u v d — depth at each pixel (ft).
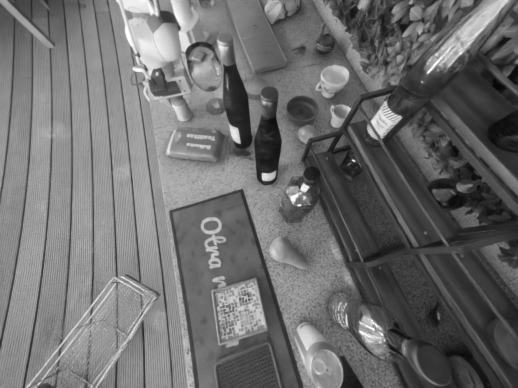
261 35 2.801
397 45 1.857
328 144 2.248
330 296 1.711
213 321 1.644
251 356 1.551
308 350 1.170
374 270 1.692
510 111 1.235
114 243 4.874
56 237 4.948
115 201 5.258
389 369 1.546
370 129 1.544
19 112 6.243
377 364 1.554
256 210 1.983
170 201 2.022
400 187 1.515
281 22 2.993
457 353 1.586
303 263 1.706
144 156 5.726
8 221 5.095
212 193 2.049
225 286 1.706
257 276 1.761
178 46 1.699
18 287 4.585
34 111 6.257
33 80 6.673
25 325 4.341
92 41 7.341
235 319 1.629
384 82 2.122
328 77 2.431
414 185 1.520
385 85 2.135
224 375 1.515
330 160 2.066
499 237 1.097
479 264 1.326
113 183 5.440
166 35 1.593
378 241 1.870
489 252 1.771
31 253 4.830
